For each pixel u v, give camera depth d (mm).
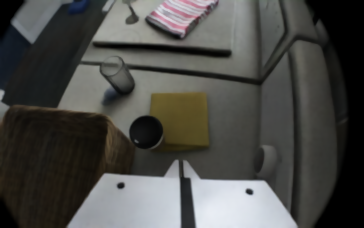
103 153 245
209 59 479
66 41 2057
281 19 310
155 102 439
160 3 577
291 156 216
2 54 1792
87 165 412
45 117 337
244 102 414
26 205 359
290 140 225
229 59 468
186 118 410
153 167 391
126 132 435
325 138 199
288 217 88
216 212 97
